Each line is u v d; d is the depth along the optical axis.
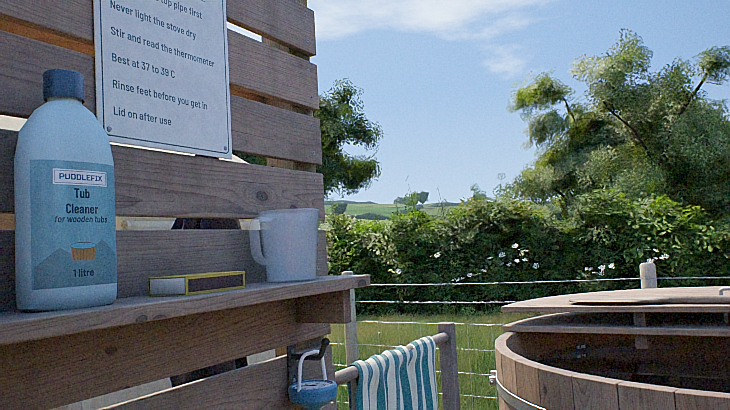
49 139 0.616
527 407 1.760
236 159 4.089
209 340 0.892
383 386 1.393
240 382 0.940
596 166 10.979
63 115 0.634
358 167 34.431
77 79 0.654
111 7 0.789
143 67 0.825
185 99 0.886
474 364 5.152
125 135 0.790
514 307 2.403
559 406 1.628
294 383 1.041
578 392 1.565
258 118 1.032
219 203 0.934
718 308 2.078
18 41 0.684
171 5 0.879
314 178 1.160
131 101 0.803
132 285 0.785
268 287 0.821
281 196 1.068
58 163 0.617
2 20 0.761
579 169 11.443
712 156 9.410
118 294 0.766
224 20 0.973
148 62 0.833
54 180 0.613
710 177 10.407
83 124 0.647
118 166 0.782
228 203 0.951
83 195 0.634
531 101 13.161
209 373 1.071
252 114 1.019
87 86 0.754
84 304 0.626
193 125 0.895
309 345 1.134
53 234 0.608
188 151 0.882
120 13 0.801
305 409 1.112
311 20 1.199
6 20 0.689
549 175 12.119
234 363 1.128
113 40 0.787
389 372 1.439
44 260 0.602
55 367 0.688
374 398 1.378
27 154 0.610
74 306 0.618
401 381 1.494
